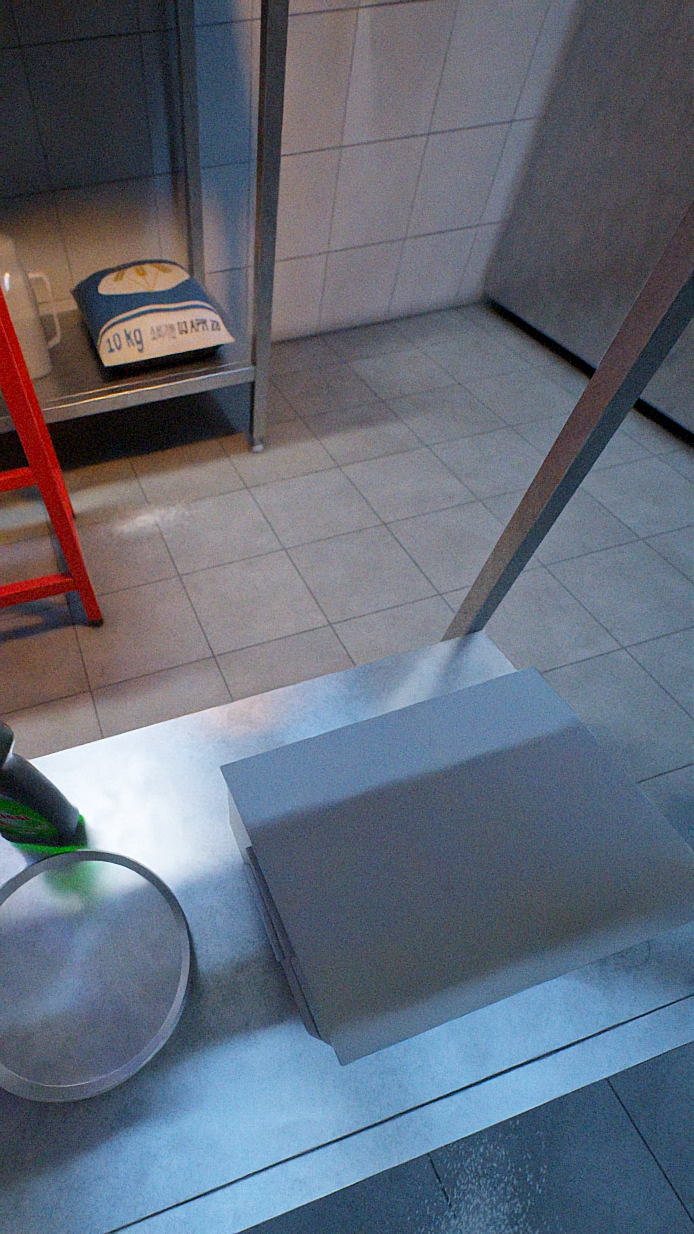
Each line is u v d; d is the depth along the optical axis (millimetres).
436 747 472
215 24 1076
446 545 1135
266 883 434
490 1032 491
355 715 679
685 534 1124
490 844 424
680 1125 611
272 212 938
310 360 1578
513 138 1390
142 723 929
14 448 1396
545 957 380
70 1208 438
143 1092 478
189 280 1148
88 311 1178
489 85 1285
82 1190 444
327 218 1413
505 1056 481
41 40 1026
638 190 1196
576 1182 588
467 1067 478
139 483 1294
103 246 1319
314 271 1511
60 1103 476
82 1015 496
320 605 1059
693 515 1154
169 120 1170
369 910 401
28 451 712
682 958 517
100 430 1425
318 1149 452
